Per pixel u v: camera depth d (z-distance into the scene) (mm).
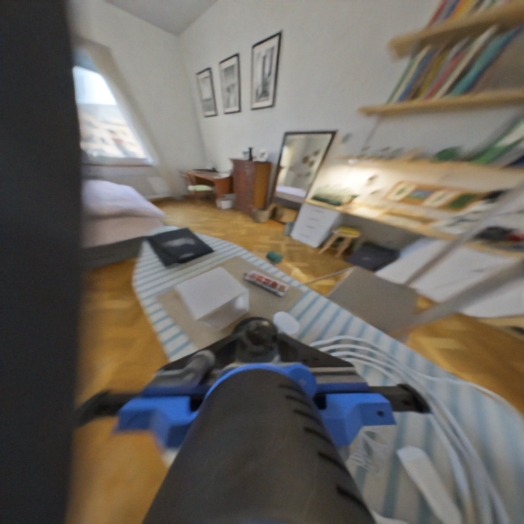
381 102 1126
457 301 218
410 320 299
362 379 74
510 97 728
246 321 197
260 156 2005
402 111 1035
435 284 1207
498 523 136
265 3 1231
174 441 52
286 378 58
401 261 1281
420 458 154
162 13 1624
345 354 247
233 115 2092
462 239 359
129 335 926
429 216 1324
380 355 245
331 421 55
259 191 2345
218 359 110
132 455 570
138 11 1621
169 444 51
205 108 2346
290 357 120
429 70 818
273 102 1624
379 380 220
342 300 463
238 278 377
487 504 141
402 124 1120
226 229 2256
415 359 247
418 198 1291
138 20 1714
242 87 1772
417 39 800
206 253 440
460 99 799
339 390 71
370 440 172
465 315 1212
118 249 1334
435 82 824
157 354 851
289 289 357
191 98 2438
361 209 1396
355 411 60
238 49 1564
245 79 1695
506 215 1046
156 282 350
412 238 1510
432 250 1086
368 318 415
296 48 1264
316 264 1662
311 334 271
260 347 137
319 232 1709
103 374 763
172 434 52
